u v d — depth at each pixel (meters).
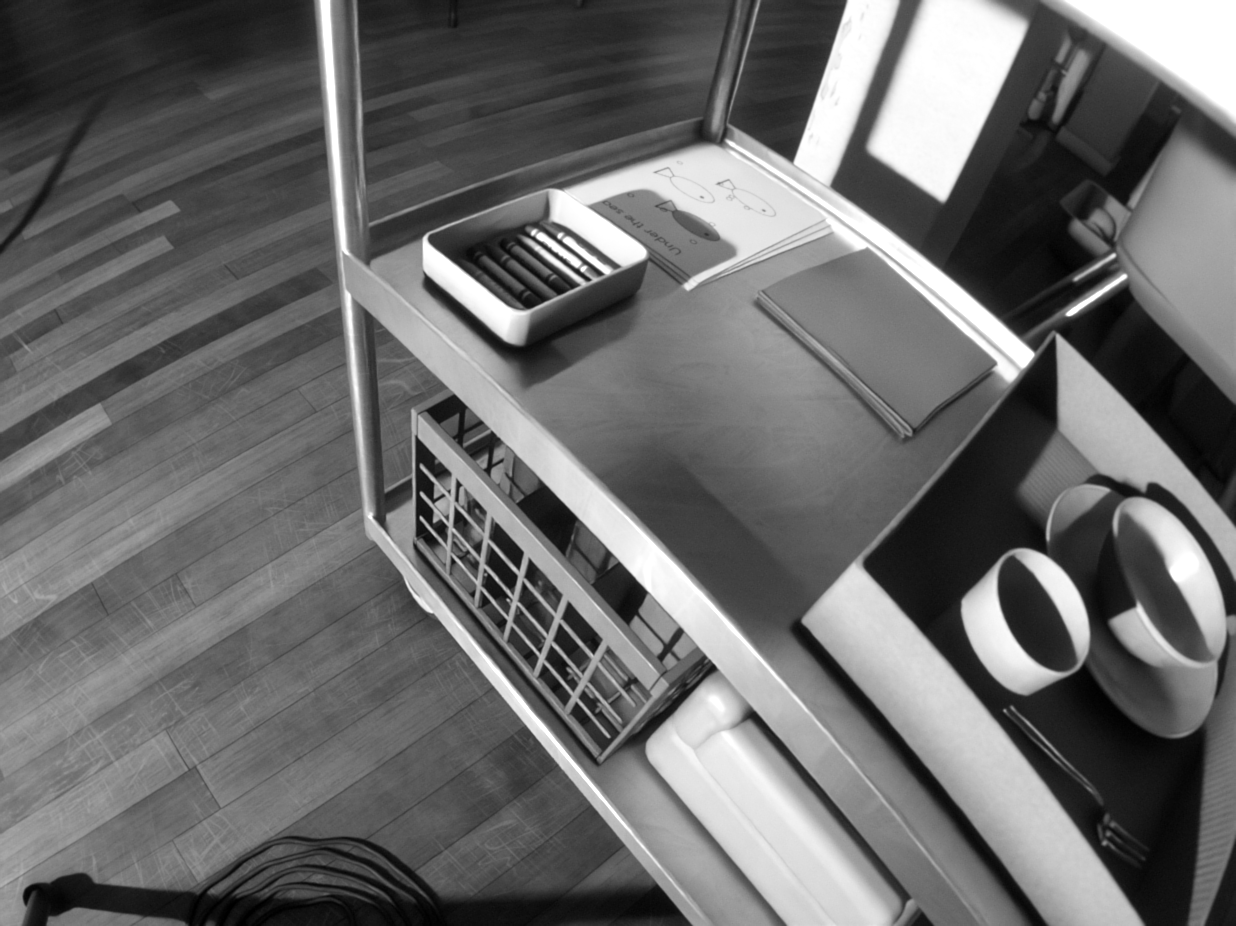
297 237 1.303
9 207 1.422
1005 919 0.286
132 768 0.824
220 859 0.776
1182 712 0.317
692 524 0.405
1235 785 0.253
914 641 0.299
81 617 0.920
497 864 0.778
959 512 0.407
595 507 0.405
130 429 1.074
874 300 0.504
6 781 0.808
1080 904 0.250
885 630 0.313
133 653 0.896
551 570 0.549
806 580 0.388
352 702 0.870
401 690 0.878
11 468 1.041
